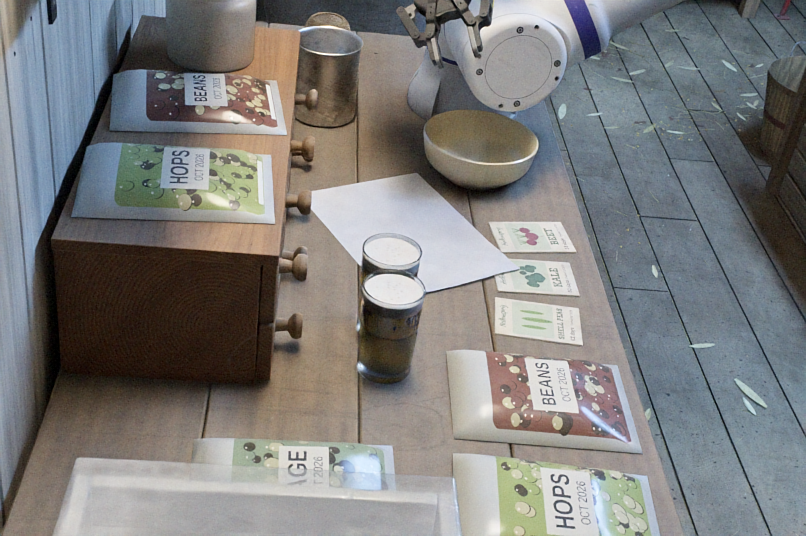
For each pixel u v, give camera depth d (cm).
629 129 403.4
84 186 126.8
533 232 167.5
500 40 166.5
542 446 129.1
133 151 131.7
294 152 174.0
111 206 123.8
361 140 186.5
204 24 152.6
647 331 301.6
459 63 174.0
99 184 125.4
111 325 126.8
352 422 128.8
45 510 113.5
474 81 169.7
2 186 104.9
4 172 105.2
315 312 145.5
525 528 114.7
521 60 169.0
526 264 160.0
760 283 327.6
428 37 150.2
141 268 122.5
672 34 484.8
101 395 128.2
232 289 124.4
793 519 249.4
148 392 129.4
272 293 125.8
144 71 149.6
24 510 113.2
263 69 160.0
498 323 147.4
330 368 136.4
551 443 129.1
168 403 128.2
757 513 249.5
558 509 117.4
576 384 135.0
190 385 131.1
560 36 168.5
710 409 277.4
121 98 144.6
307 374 135.0
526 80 171.1
